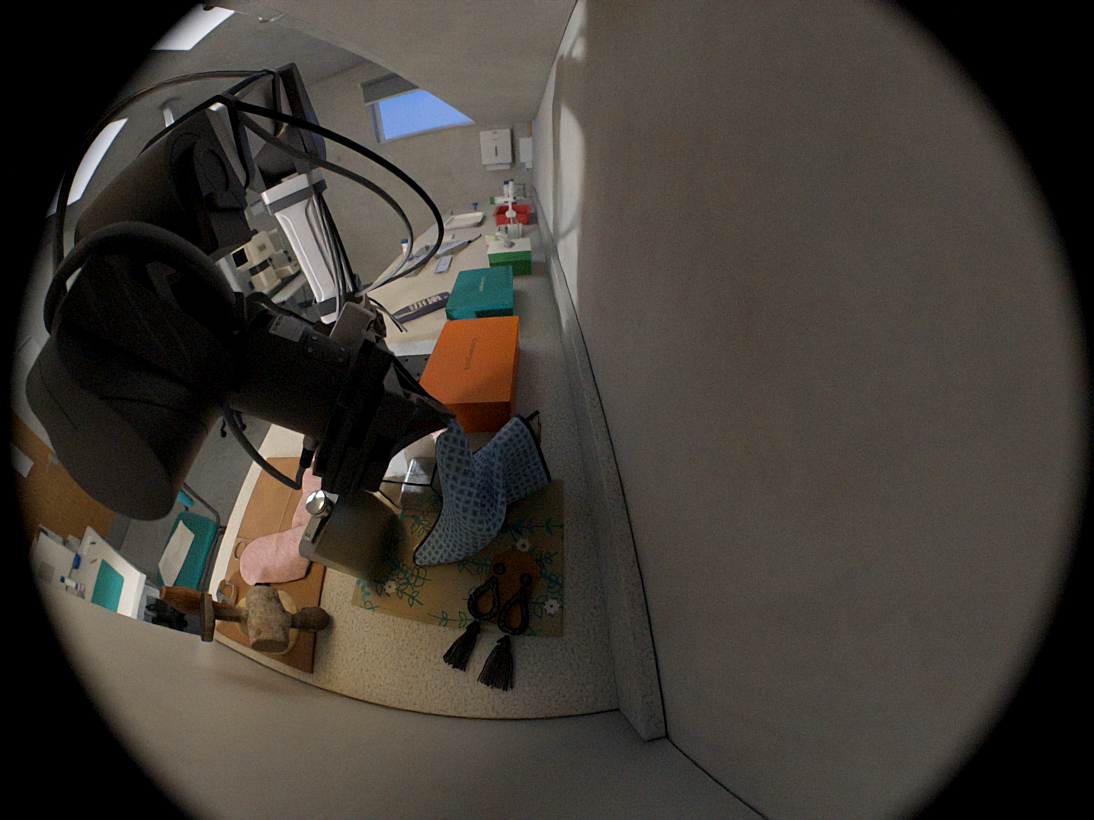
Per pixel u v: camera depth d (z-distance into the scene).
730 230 0.073
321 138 0.165
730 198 0.068
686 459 0.126
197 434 0.054
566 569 0.274
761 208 0.057
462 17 0.129
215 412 0.067
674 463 0.139
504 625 0.230
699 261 0.096
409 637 0.221
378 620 0.228
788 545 0.061
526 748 0.121
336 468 0.116
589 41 0.129
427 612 0.239
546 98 0.484
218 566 0.222
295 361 0.102
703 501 0.111
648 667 0.146
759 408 0.075
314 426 0.116
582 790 0.070
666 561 0.148
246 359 0.084
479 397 0.342
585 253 0.308
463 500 0.228
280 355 0.096
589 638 0.228
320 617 0.202
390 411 0.117
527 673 0.206
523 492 0.308
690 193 0.089
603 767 0.090
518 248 0.685
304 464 0.137
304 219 0.202
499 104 0.634
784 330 0.061
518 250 0.674
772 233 0.056
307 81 0.901
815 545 0.051
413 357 0.469
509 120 0.982
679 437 0.132
